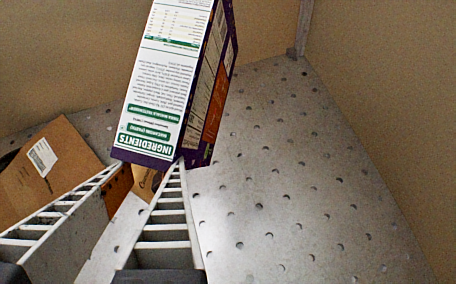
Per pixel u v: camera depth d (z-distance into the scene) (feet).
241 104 1.766
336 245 1.268
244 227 1.354
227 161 1.556
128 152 0.455
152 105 0.455
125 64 1.647
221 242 1.326
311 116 1.669
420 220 1.175
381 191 1.383
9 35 1.223
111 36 1.451
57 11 1.223
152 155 0.451
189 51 0.453
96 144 1.701
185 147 0.505
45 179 1.513
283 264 1.248
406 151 1.166
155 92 0.455
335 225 1.318
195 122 0.536
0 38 1.214
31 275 0.223
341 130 1.598
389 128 1.245
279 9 1.621
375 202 1.357
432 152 1.005
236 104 1.769
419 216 1.177
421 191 1.127
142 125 0.455
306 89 1.785
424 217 1.142
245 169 1.520
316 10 1.573
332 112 1.671
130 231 1.391
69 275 0.285
